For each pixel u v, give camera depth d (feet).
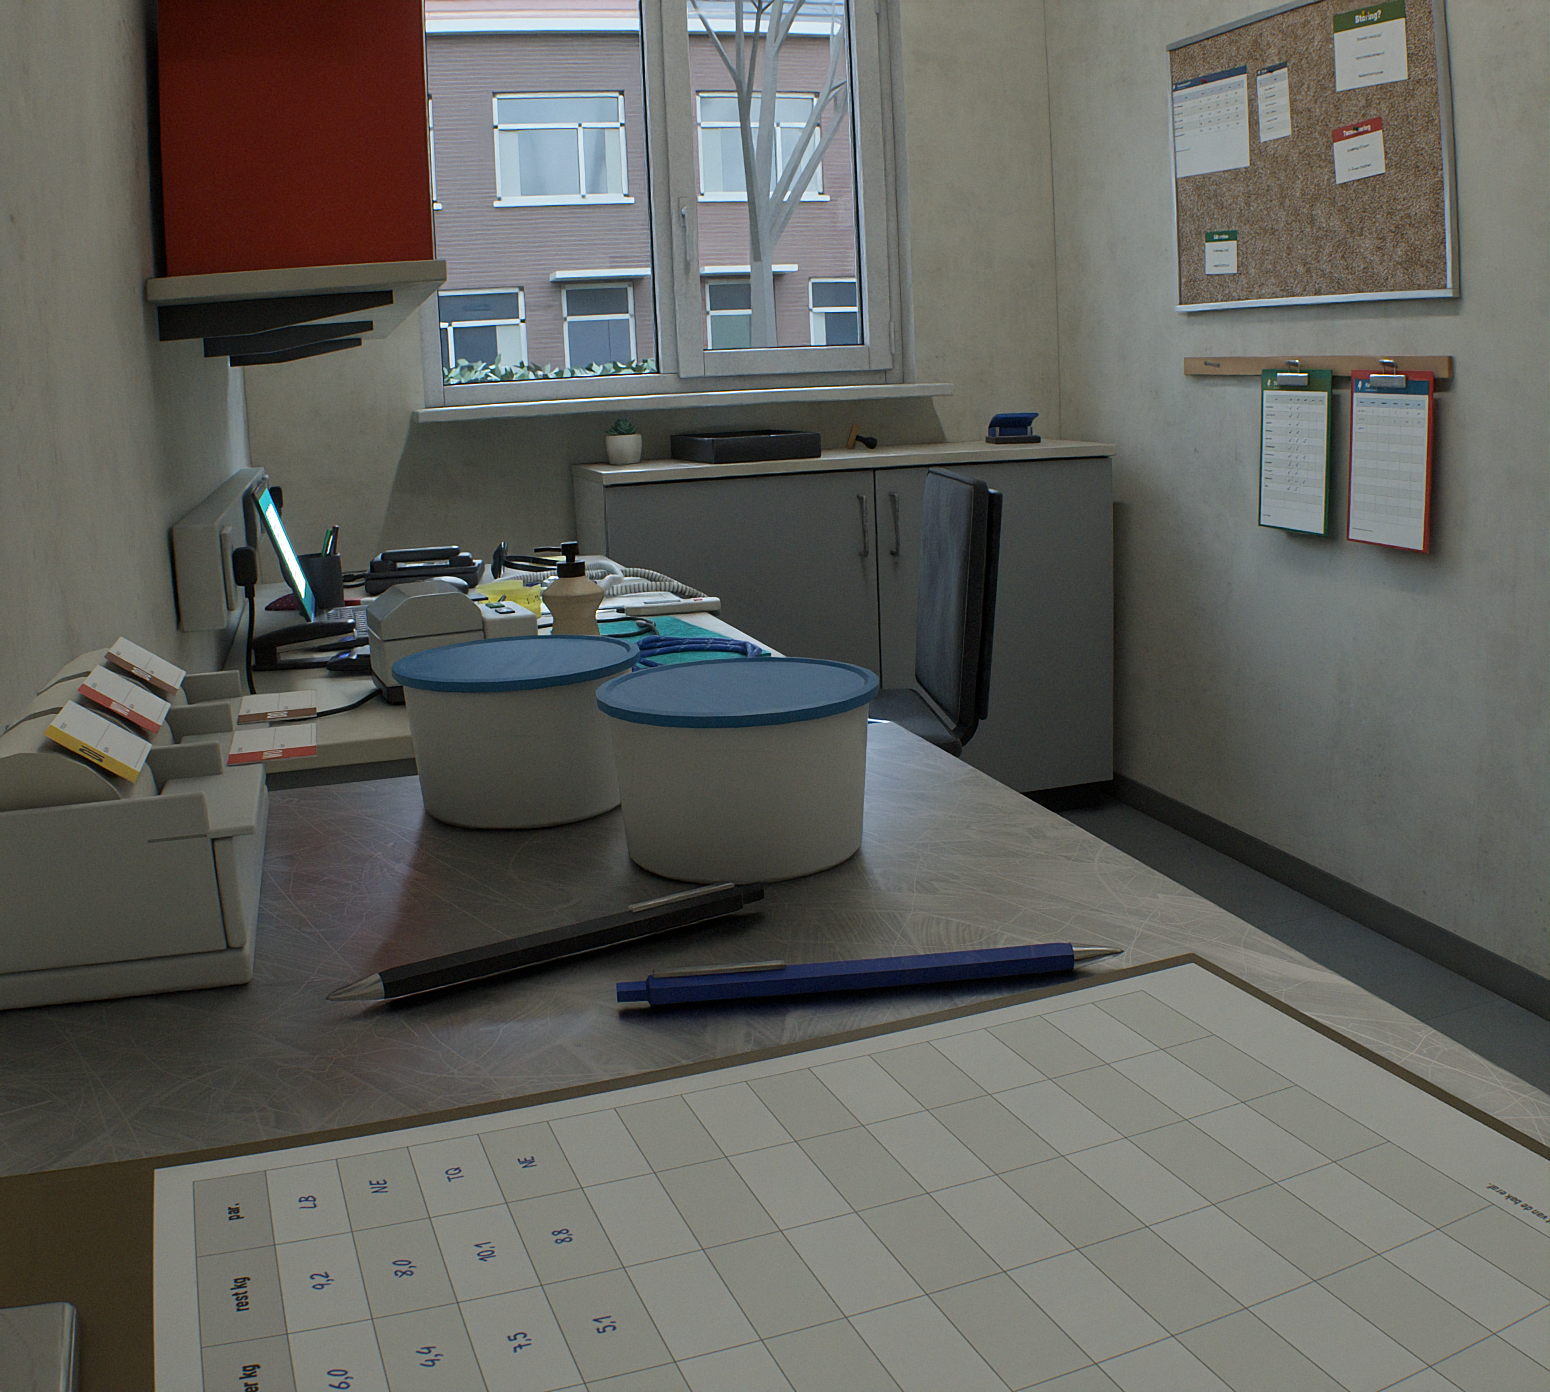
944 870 1.637
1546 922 7.522
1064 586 11.302
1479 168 7.356
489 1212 0.957
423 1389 0.769
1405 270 8.030
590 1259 0.900
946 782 1.983
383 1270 0.888
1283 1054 1.123
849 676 1.736
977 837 1.746
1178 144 10.099
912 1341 0.803
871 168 11.758
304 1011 1.317
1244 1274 0.839
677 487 10.276
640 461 11.217
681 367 11.613
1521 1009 7.687
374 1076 1.185
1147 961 1.354
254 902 1.523
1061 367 12.334
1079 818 11.709
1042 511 11.132
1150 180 10.616
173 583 4.850
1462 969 8.196
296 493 10.760
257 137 4.835
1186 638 10.931
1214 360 10.065
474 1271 0.887
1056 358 12.357
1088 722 11.584
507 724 1.809
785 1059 1.172
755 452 10.484
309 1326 0.826
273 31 4.778
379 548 11.018
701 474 10.269
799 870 1.626
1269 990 1.269
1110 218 11.247
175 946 1.348
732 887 1.526
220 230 4.857
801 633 10.742
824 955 1.412
